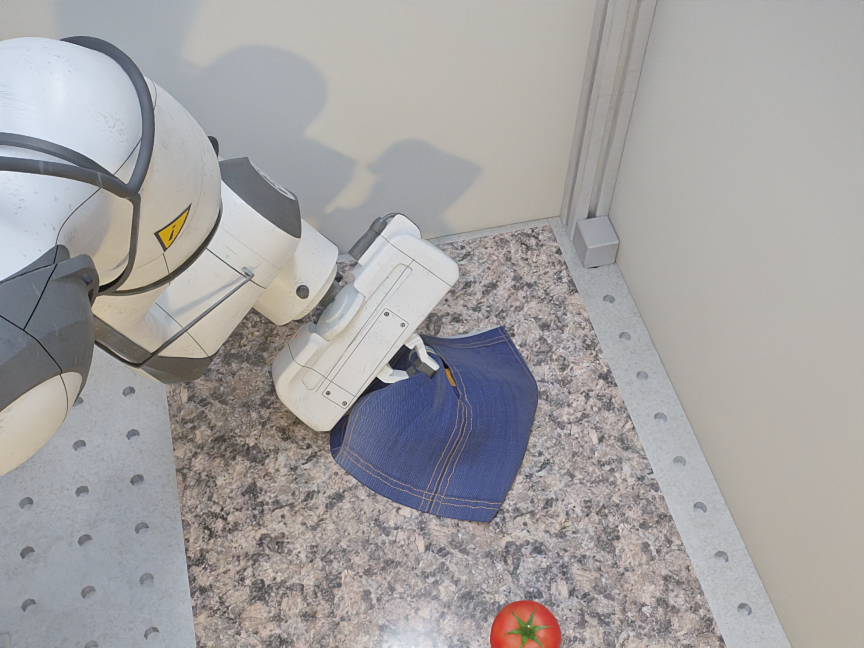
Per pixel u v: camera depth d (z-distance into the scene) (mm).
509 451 964
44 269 418
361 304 923
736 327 878
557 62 991
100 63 471
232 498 960
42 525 944
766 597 917
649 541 943
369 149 1022
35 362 398
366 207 1087
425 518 952
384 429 961
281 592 908
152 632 900
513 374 1017
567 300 1102
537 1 928
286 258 805
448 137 1035
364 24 901
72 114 448
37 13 816
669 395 1039
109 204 470
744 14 767
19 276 407
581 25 962
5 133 436
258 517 949
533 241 1150
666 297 1017
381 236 929
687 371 1000
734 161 826
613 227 1126
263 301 891
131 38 855
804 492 815
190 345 778
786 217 763
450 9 911
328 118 977
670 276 997
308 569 921
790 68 720
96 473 976
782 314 796
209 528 942
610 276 1127
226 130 958
